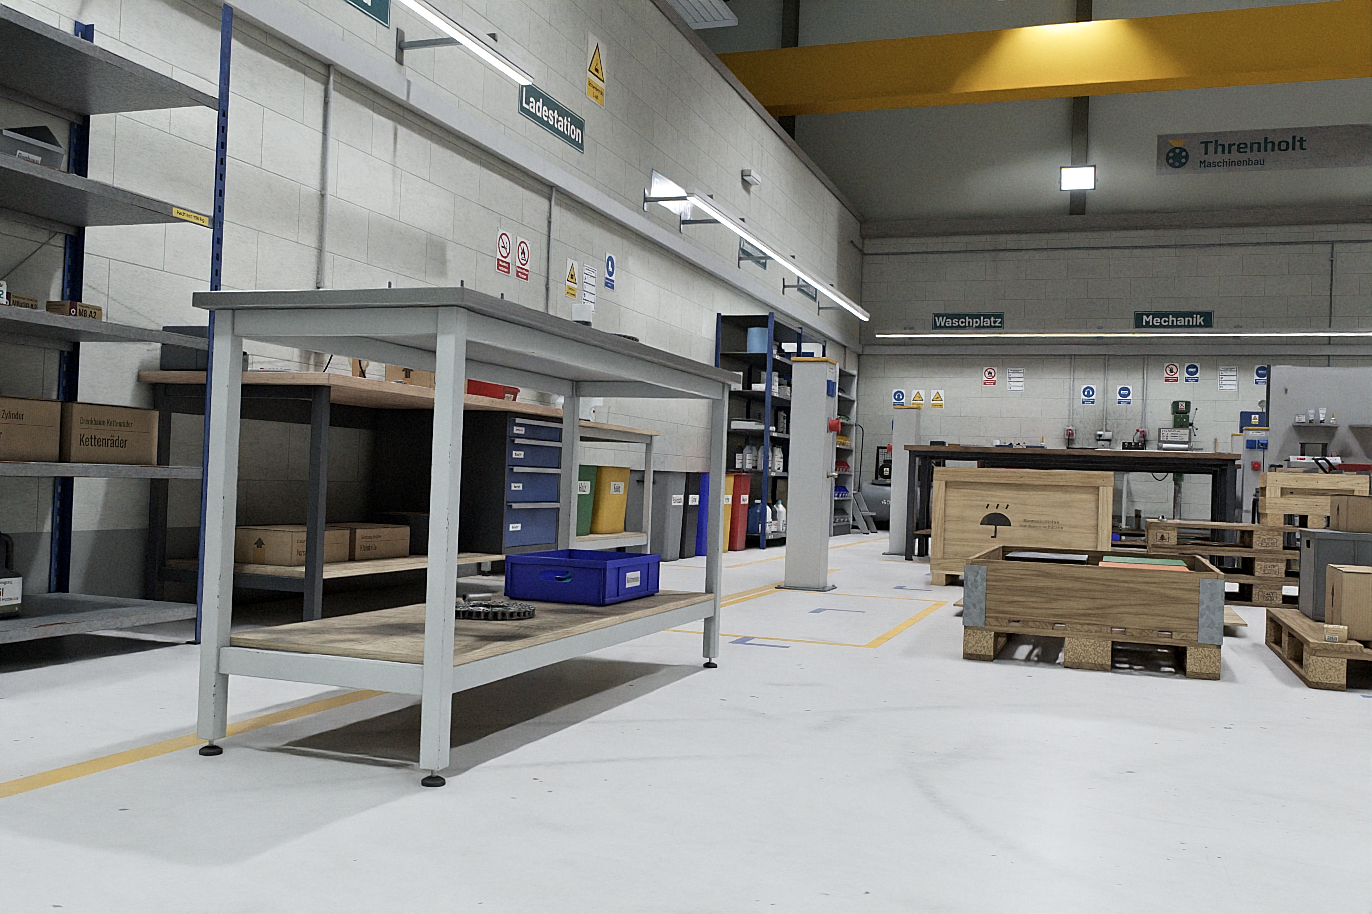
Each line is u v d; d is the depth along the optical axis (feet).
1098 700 11.110
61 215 12.578
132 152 13.944
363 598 17.296
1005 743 9.065
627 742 8.606
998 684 11.806
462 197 20.901
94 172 13.441
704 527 29.608
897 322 52.262
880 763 8.256
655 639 14.121
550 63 23.904
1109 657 12.948
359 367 17.379
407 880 5.554
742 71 49.310
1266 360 47.383
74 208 12.195
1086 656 13.026
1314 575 14.368
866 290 52.750
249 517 16.024
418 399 15.507
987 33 46.065
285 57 16.413
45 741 7.969
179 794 6.833
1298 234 47.116
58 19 12.926
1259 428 36.855
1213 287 48.089
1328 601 13.621
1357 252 46.417
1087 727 9.807
